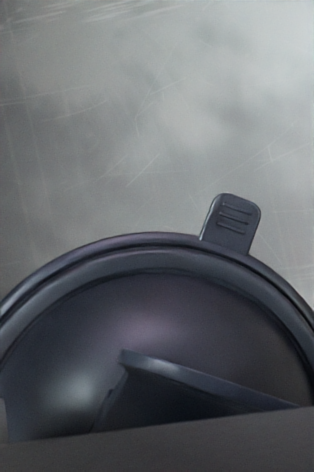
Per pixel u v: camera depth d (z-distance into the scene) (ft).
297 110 1.143
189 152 1.192
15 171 1.277
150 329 0.397
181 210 1.200
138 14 1.205
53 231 1.263
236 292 0.438
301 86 1.140
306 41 1.135
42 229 1.269
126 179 1.223
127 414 0.338
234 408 0.331
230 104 1.171
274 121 1.153
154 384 0.327
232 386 0.296
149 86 1.206
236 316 0.418
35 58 1.258
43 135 1.260
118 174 1.227
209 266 0.435
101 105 1.229
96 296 0.415
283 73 1.146
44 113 1.258
